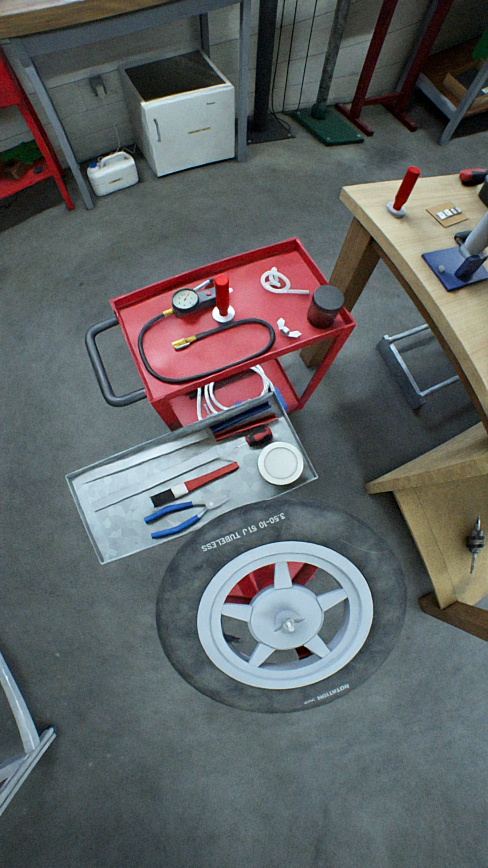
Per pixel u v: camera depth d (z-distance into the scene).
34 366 1.530
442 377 1.523
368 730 1.156
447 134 1.870
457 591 1.105
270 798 1.091
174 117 1.394
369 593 0.552
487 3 1.852
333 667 0.521
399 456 1.443
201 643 0.534
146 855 1.054
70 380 1.514
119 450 1.447
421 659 1.234
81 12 0.927
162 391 0.716
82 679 1.214
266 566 0.984
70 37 0.976
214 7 1.042
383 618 0.532
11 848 1.065
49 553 1.348
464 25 1.883
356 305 1.598
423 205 0.663
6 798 0.897
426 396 1.386
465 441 1.072
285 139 1.905
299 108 2.003
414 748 1.133
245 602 0.651
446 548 1.145
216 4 1.038
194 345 0.738
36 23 0.915
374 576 0.551
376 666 0.511
